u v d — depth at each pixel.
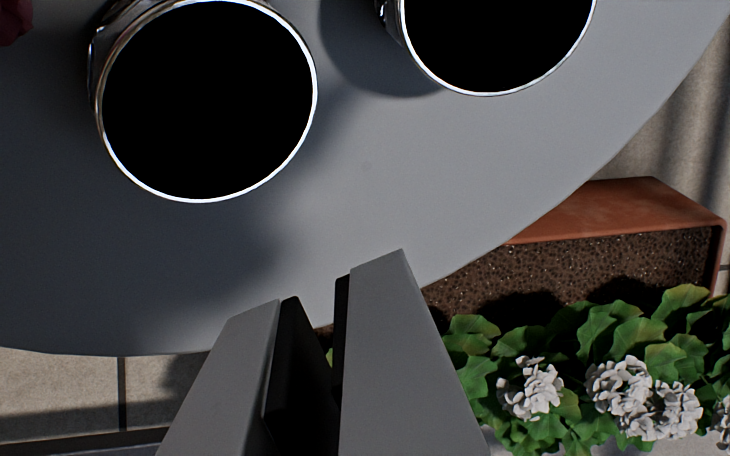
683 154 1.639
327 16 0.601
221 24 0.527
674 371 1.396
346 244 0.656
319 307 0.668
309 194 0.638
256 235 0.639
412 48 0.557
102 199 0.606
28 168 0.588
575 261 1.491
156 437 1.406
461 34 0.561
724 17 0.667
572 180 0.681
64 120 0.584
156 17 0.517
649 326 1.362
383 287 0.133
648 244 1.516
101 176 0.601
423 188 0.656
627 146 1.607
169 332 0.648
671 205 1.540
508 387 1.340
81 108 0.584
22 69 0.567
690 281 1.558
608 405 1.409
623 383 1.351
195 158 0.549
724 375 1.434
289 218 0.640
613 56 0.656
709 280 1.547
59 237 0.607
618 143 0.680
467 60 0.568
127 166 0.541
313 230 0.647
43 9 0.559
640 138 1.608
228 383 0.124
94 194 0.604
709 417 1.423
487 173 0.664
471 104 0.643
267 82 0.544
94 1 0.564
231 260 0.641
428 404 0.098
